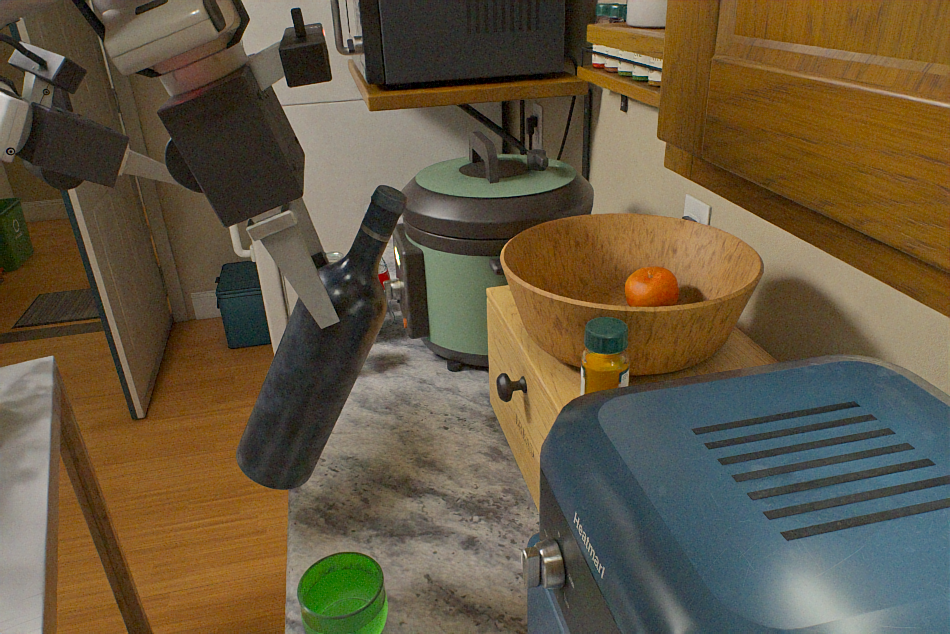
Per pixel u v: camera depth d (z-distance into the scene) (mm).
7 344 3276
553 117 1636
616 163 1315
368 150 1935
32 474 973
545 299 683
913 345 677
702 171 432
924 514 378
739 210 937
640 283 815
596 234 887
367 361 1170
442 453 941
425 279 1092
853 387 490
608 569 387
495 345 946
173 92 487
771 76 322
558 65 1317
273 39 1764
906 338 685
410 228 1080
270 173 489
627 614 364
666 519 382
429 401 1055
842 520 375
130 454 2478
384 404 1052
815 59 297
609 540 391
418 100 1263
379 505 854
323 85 1836
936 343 650
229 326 3094
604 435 452
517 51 1290
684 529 375
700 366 752
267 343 3168
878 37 266
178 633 1792
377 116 1900
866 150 271
